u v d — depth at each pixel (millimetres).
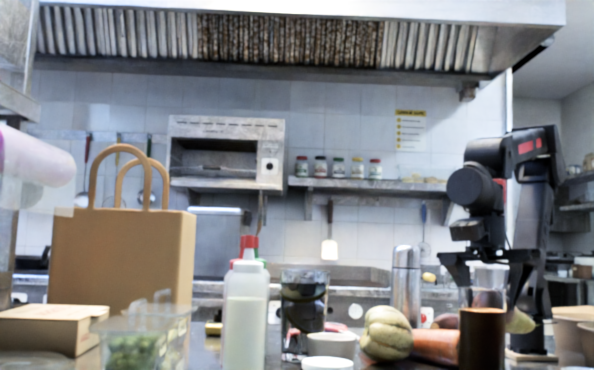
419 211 3454
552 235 7168
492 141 1030
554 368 1044
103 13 3285
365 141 3496
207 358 1013
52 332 975
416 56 3390
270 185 3072
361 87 3535
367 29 3326
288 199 3446
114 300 1259
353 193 3458
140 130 3475
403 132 3503
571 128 7048
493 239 993
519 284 987
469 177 973
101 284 1262
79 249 1270
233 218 2743
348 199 3449
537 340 1120
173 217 1282
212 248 2742
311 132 3495
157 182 3441
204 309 2647
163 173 1495
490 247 1001
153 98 3499
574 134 6968
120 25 3278
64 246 1270
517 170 1246
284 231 3425
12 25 1106
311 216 3435
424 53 3410
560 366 1065
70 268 1265
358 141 3495
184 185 3062
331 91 3527
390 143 3498
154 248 1274
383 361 1015
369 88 3534
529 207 1193
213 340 1202
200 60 3400
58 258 1267
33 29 1197
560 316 1354
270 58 3426
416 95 3535
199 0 2495
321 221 3436
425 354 1039
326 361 841
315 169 3304
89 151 3454
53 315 1011
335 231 3430
